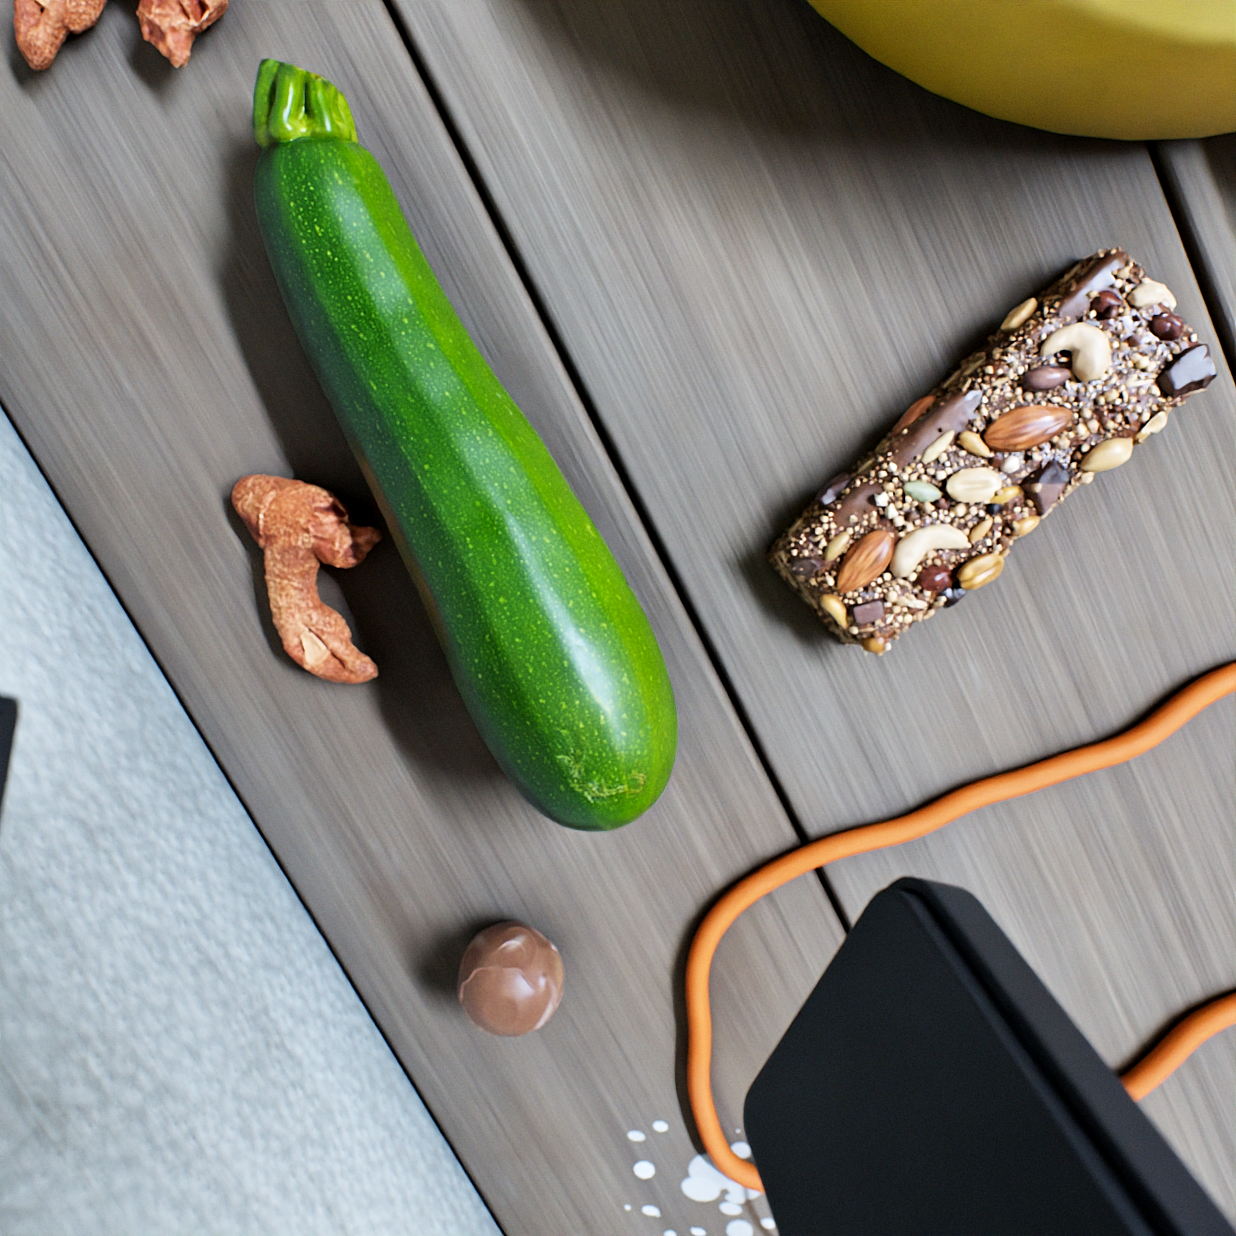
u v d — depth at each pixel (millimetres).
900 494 213
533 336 232
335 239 196
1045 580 234
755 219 221
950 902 68
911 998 65
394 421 199
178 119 228
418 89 222
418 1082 284
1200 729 239
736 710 257
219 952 238
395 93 222
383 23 219
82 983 196
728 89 216
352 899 272
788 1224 70
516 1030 243
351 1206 242
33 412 248
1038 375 203
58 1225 168
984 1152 56
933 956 64
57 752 218
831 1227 66
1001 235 217
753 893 253
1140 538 230
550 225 226
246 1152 217
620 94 218
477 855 265
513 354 233
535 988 243
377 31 219
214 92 226
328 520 231
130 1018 203
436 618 211
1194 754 240
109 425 247
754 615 243
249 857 267
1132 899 251
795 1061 75
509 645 197
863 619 220
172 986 219
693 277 225
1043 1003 60
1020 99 188
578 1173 287
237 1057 228
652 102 218
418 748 260
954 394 210
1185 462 225
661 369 231
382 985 278
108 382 244
